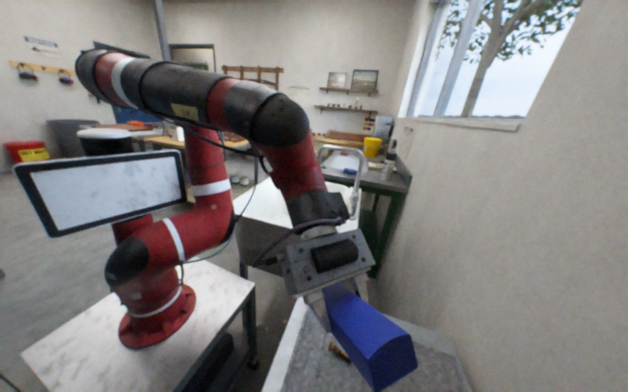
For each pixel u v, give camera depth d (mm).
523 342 339
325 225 288
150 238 439
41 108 3026
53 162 349
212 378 755
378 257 1509
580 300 273
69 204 380
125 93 299
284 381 374
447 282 602
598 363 243
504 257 412
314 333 459
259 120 229
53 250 1556
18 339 998
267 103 231
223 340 812
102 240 1708
